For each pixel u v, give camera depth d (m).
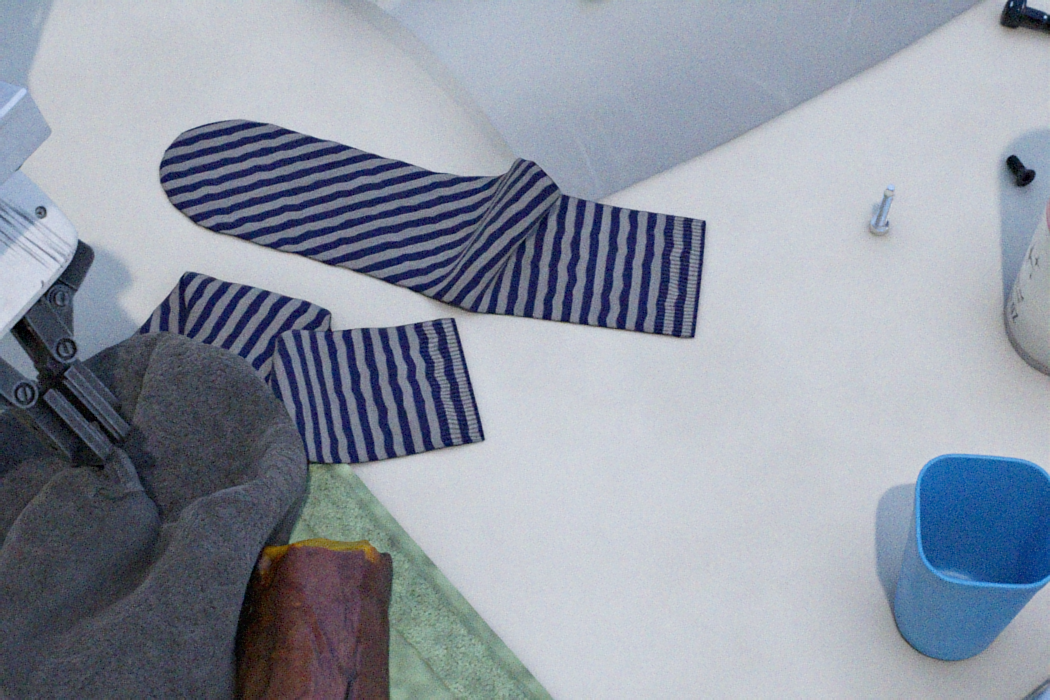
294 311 1.263
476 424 1.249
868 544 1.229
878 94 1.365
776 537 1.229
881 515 1.238
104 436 1.092
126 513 1.120
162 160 1.319
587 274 1.296
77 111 1.333
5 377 1.064
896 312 1.296
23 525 1.107
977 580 1.217
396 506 1.227
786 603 1.212
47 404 1.074
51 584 1.108
